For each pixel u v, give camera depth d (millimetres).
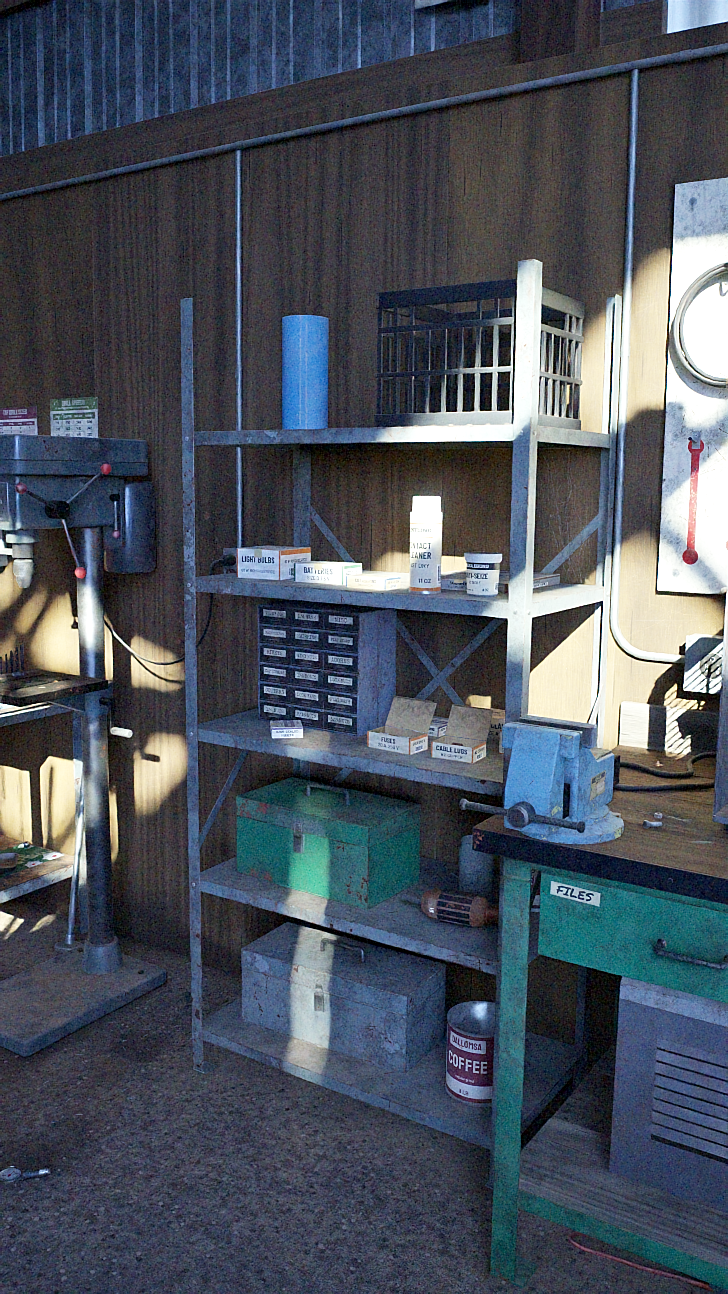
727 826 1837
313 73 2928
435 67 2685
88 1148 2389
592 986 2590
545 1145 2064
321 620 2526
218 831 3207
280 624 2594
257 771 3094
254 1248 2079
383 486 2744
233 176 2885
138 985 3090
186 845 3289
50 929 3566
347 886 2474
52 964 3197
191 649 2550
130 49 3278
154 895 3395
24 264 3376
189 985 3185
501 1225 1986
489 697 2650
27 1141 2409
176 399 3092
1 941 3466
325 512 2853
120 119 3334
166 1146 2402
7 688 2777
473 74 2471
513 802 1719
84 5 3364
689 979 1735
